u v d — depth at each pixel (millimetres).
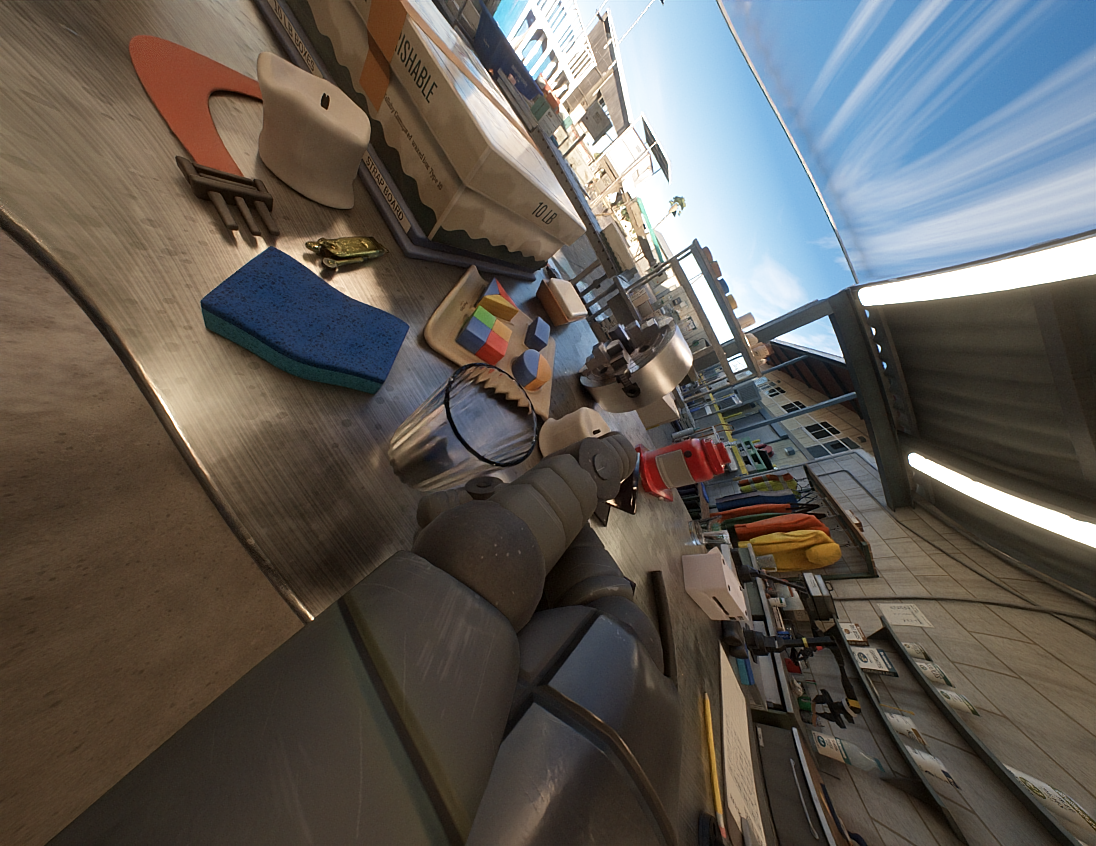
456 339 256
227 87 162
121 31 134
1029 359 1103
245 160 159
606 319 3580
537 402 312
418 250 261
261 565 107
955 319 1273
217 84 158
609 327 3602
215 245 131
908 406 1839
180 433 100
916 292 1206
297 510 125
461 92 187
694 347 12473
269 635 534
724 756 365
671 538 551
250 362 130
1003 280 886
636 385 377
